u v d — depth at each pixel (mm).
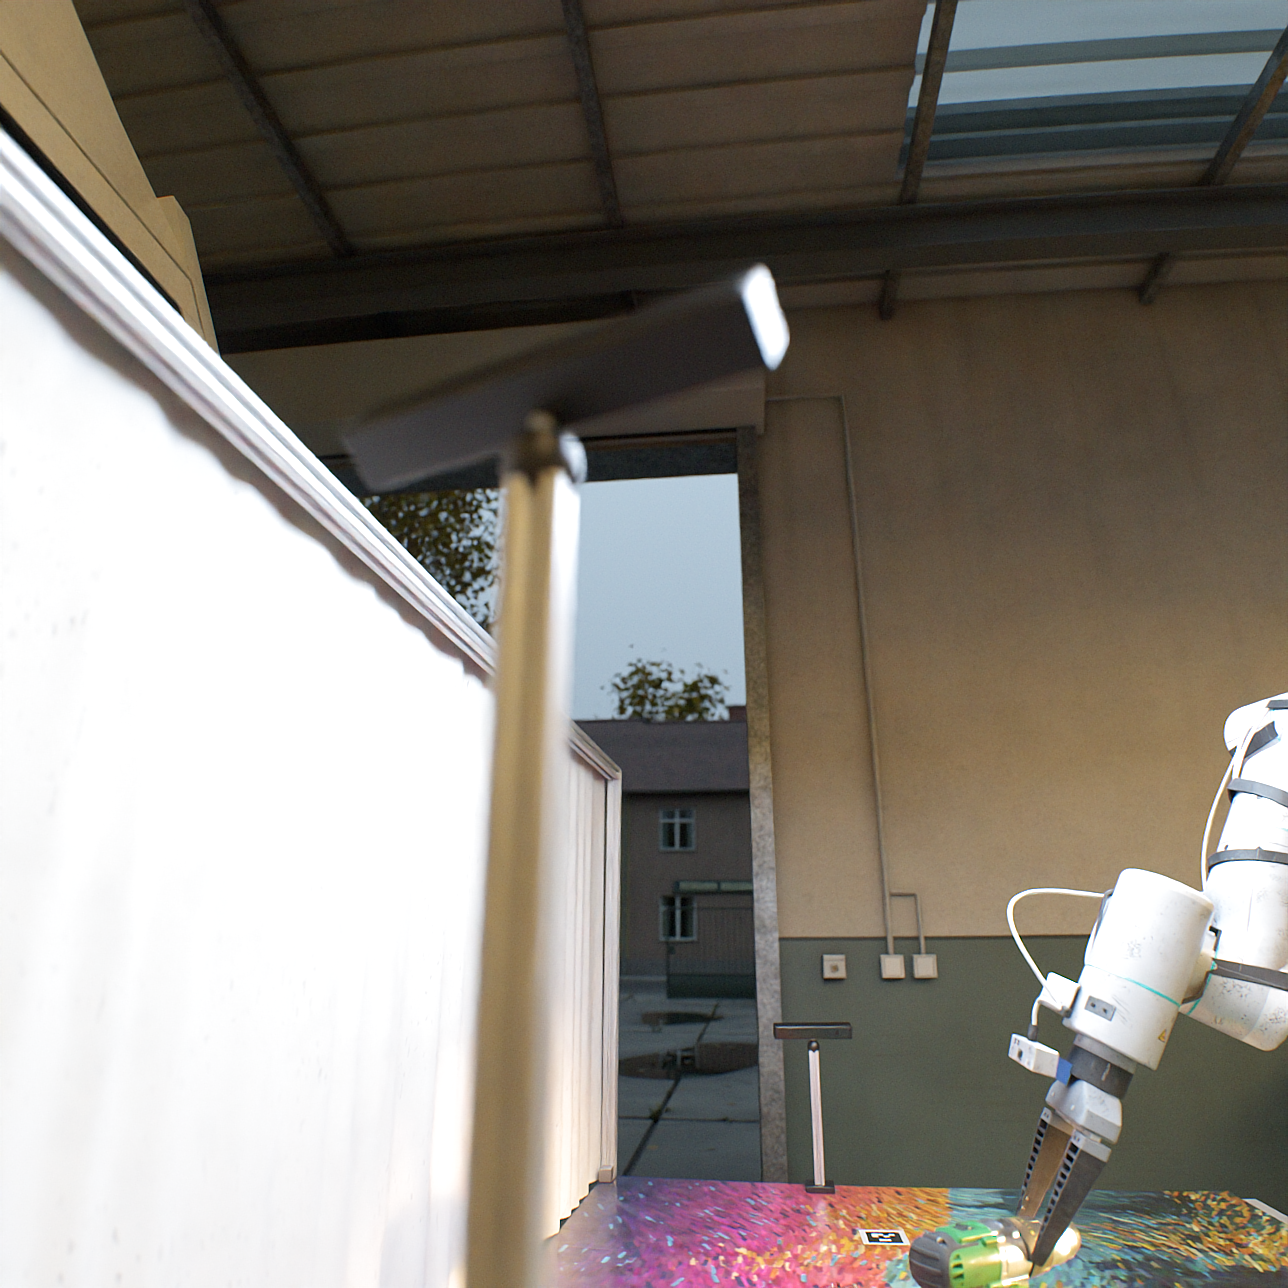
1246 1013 901
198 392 631
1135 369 3613
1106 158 3151
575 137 3080
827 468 3637
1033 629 3293
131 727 580
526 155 3154
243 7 2579
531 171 3187
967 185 3222
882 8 2586
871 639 3362
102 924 542
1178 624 3227
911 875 3051
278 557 770
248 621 714
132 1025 565
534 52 2738
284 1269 706
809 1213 1593
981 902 2991
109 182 1042
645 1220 1555
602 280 3363
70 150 971
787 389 3793
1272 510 3329
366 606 922
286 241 3546
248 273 3568
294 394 3680
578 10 2539
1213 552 3303
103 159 1032
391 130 3013
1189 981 883
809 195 3286
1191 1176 2630
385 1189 888
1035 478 3502
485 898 242
